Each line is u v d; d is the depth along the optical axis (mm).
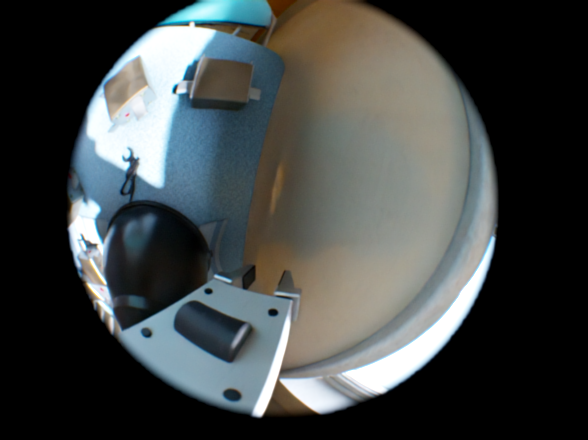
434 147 51
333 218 135
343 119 122
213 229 143
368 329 76
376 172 98
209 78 64
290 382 172
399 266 74
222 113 106
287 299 72
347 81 108
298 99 183
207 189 127
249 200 162
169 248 76
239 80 78
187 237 104
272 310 59
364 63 81
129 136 56
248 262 321
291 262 186
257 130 134
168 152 90
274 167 232
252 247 299
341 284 118
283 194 208
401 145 76
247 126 126
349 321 98
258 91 101
